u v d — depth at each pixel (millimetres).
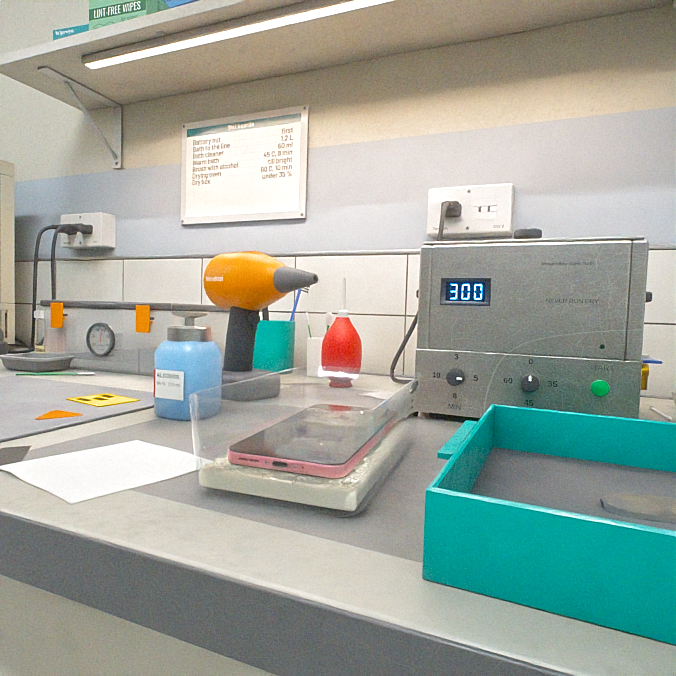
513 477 292
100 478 277
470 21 679
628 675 137
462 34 711
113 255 1025
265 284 501
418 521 235
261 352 757
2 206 1003
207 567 187
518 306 428
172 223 961
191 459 318
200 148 920
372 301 795
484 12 658
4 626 279
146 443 353
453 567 178
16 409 441
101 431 384
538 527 165
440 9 655
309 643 167
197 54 790
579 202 681
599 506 251
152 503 246
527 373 427
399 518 237
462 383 449
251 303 525
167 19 702
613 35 658
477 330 442
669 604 150
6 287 1018
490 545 172
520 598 168
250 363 560
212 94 914
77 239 1014
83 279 1050
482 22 680
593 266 404
